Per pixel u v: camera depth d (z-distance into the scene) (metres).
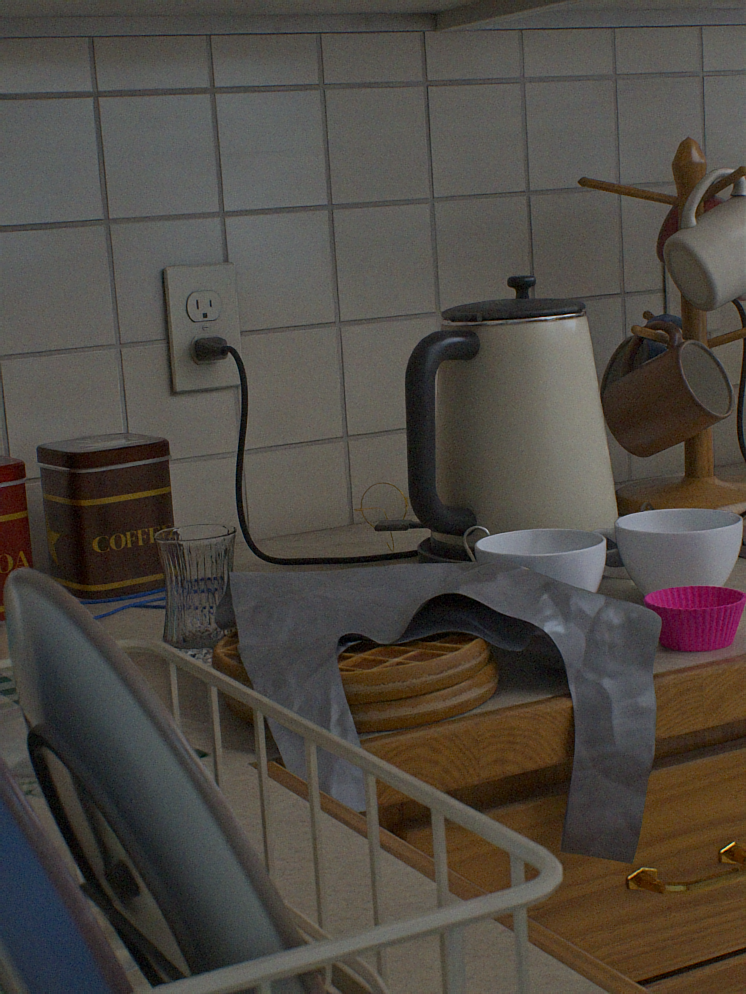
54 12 1.470
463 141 1.709
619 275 1.814
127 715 0.456
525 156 1.744
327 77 1.633
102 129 1.539
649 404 1.579
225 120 1.591
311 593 1.147
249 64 1.596
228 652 1.092
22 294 1.524
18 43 1.496
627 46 1.784
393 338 1.699
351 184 1.658
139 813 0.465
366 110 1.656
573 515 1.387
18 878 0.430
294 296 1.645
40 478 1.551
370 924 0.764
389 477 1.716
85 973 0.427
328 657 1.033
